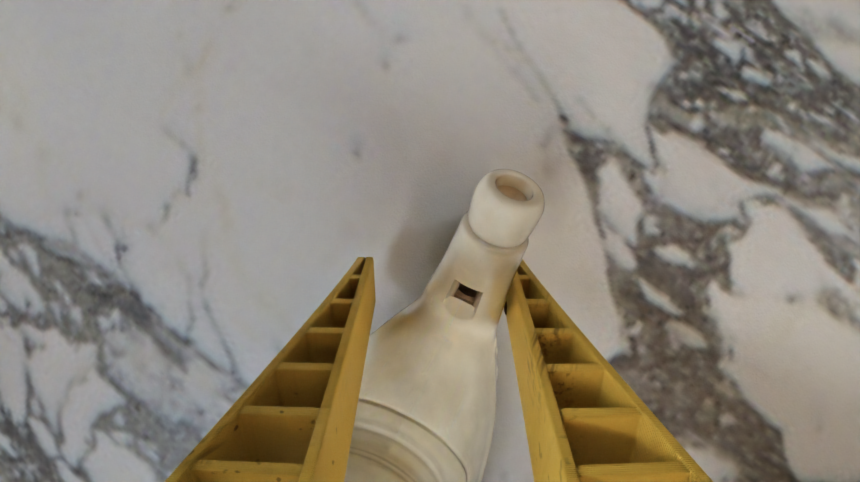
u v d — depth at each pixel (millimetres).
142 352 167
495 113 164
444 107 165
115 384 167
